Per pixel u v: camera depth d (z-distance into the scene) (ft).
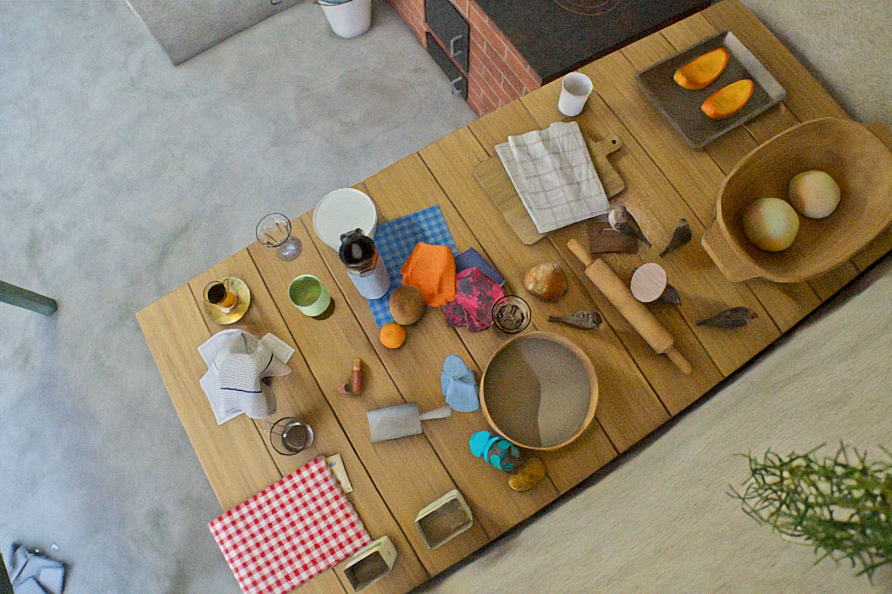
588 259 4.161
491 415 3.867
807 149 4.391
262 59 7.858
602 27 5.417
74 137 7.509
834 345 3.094
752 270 3.791
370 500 3.790
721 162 4.548
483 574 3.236
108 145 7.463
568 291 4.217
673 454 3.232
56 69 7.865
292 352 4.066
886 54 4.329
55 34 8.062
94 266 6.942
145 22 6.873
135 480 6.190
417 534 3.730
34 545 5.957
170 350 4.071
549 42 5.349
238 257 4.281
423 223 4.360
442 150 4.546
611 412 3.967
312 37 7.967
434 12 6.666
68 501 6.104
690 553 1.831
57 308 6.757
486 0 5.503
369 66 7.804
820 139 4.314
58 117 7.611
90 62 7.895
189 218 7.132
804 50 5.015
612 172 4.436
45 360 6.581
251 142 7.451
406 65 7.808
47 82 7.796
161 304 4.172
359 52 7.879
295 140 7.455
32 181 7.308
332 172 7.314
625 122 4.640
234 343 3.815
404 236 4.329
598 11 5.479
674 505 2.394
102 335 6.680
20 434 6.316
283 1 7.934
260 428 3.671
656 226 4.372
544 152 4.407
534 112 4.657
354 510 3.760
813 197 4.167
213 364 3.966
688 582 1.643
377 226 4.351
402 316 3.948
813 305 4.197
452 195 4.432
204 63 7.853
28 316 6.743
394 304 3.949
